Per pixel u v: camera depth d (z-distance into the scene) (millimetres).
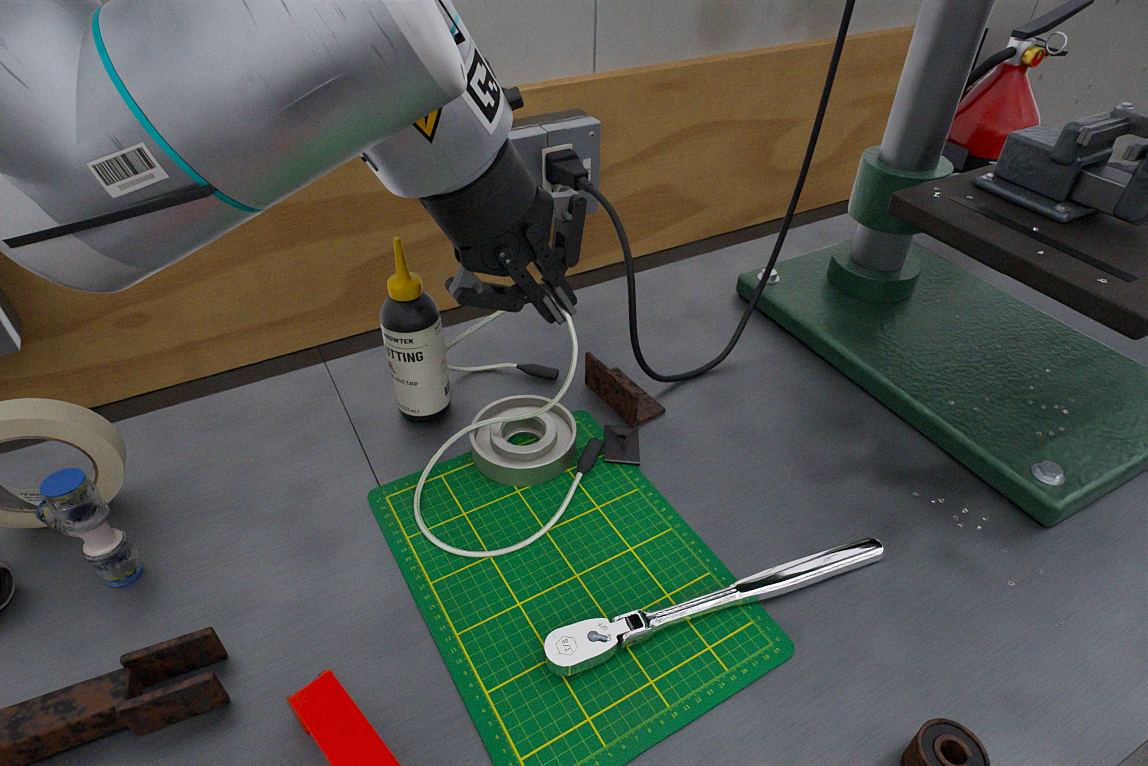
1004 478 614
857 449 668
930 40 660
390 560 561
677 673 490
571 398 717
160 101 277
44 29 269
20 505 563
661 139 847
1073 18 1132
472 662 493
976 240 587
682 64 804
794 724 467
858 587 550
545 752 447
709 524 596
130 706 433
